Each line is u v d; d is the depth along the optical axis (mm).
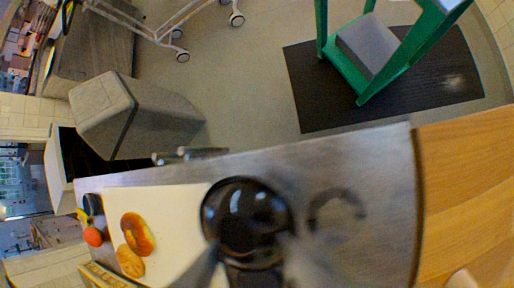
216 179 284
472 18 617
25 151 1244
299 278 80
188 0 1484
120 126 751
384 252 197
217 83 1322
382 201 205
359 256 209
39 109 872
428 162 184
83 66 1010
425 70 846
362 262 207
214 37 1352
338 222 223
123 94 737
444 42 771
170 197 300
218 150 570
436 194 176
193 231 283
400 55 365
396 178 200
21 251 1087
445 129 175
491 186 132
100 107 661
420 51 589
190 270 82
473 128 154
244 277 237
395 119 930
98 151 720
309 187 239
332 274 66
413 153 214
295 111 1135
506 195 111
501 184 121
